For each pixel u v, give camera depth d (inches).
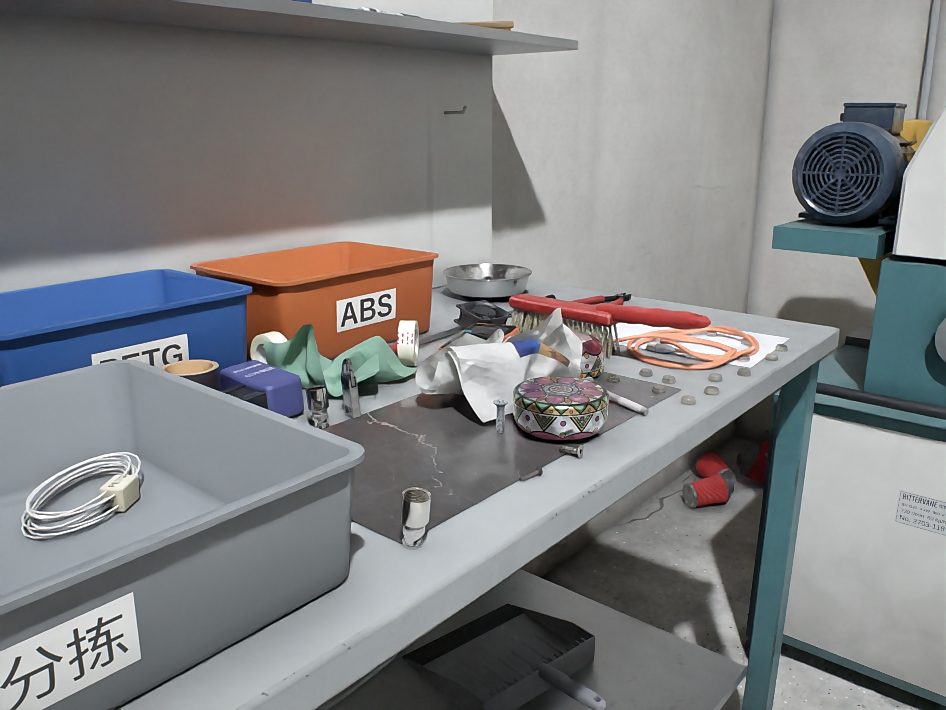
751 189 99.93
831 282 98.24
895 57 88.12
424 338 40.71
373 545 21.48
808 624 61.70
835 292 98.18
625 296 50.54
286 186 43.85
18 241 33.63
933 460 53.13
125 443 26.31
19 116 32.73
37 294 33.79
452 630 54.60
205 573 16.07
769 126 98.95
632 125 74.44
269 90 41.87
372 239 49.55
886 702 59.33
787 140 97.91
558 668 49.03
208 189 40.20
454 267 53.87
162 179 38.19
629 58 71.91
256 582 17.22
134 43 35.89
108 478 25.21
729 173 93.75
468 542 21.63
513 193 62.29
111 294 36.32
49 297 34.19
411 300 41.53
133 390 25.84
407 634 18.91
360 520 22.72
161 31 36.76
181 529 15.16
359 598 19.06
